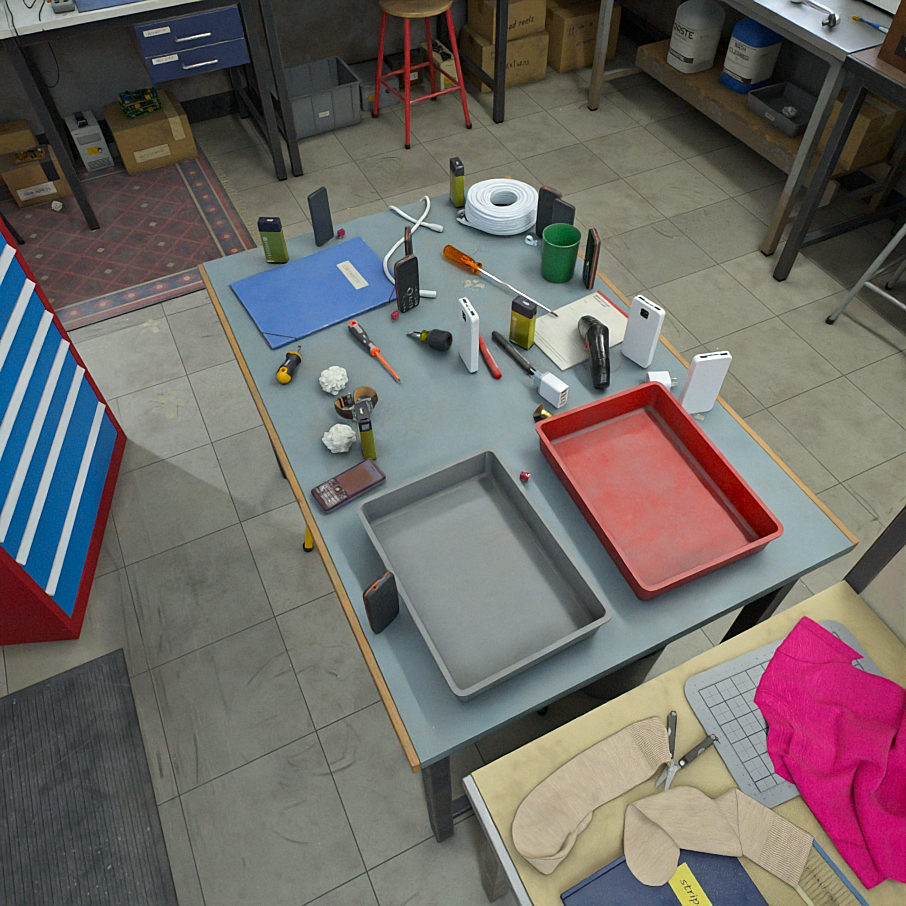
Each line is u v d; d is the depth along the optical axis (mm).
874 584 1067
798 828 903
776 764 947
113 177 3247
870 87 2167
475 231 1726
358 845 1618
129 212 3083
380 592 1029
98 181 3229
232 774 1712
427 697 1052
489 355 1453
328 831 1636
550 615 1125
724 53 3352
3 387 1661
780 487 1268
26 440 1746
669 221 3008
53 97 3199
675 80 3303
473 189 1732
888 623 1069
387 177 3230
